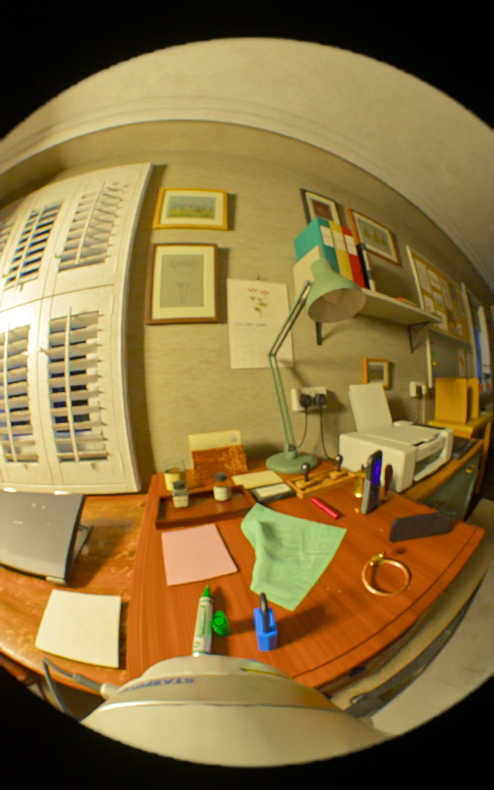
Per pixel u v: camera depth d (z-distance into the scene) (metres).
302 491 0.497
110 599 0.227
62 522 0.333
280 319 0.853
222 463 0.659
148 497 0.530
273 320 0.844
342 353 0.965
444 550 0.215
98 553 0.355
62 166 0.373
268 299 0.832
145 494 0.687
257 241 0.804
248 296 0.806
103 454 0.634
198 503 0.483
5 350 0.446
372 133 0.415
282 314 0.855
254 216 0.790
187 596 0.220
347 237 0.705
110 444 0.644
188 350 0.754
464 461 0.651
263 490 0.524
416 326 1.136
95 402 0.690
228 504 0.478
